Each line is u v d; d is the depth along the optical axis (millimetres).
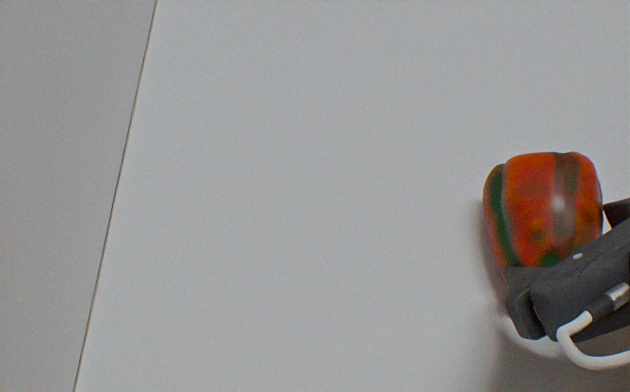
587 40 1212
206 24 1224
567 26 1218
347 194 1155
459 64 1204
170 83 1200
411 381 1089
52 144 965
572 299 978
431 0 1231
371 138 1176
